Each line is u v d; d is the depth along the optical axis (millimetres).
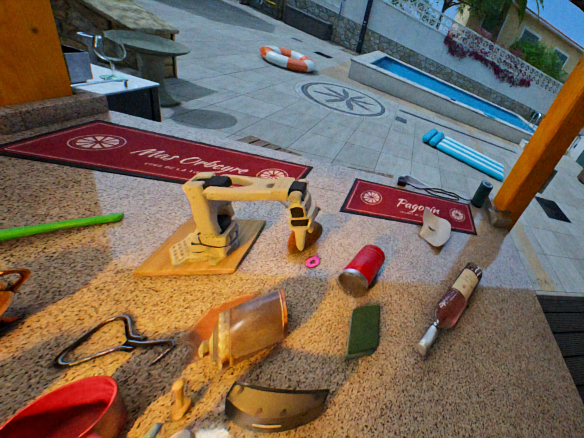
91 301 398
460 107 6035
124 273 444
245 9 6223
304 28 7085
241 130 2146
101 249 458
